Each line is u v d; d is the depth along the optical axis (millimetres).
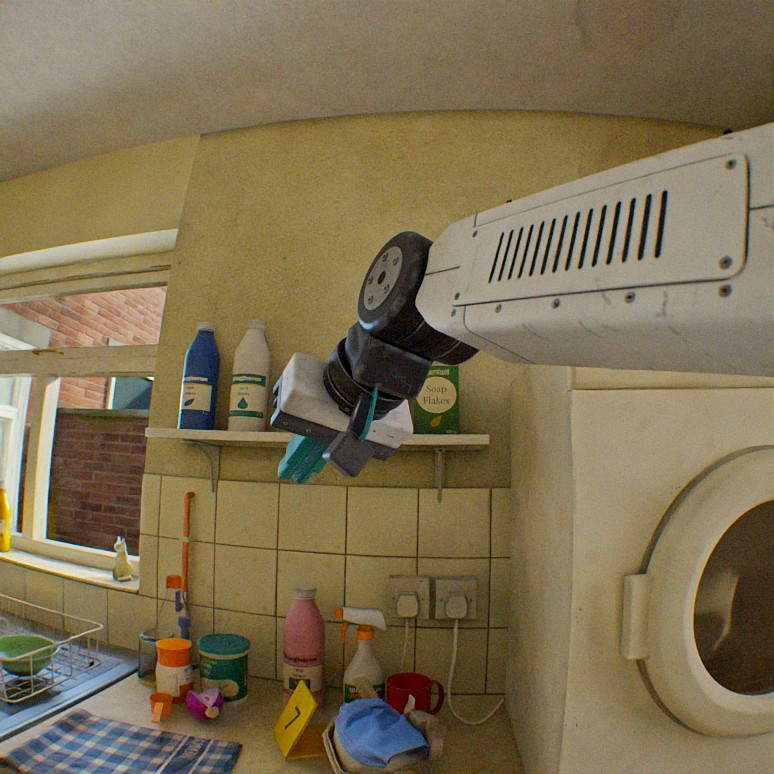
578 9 841
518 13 877
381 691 787
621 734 394
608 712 403
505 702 780
